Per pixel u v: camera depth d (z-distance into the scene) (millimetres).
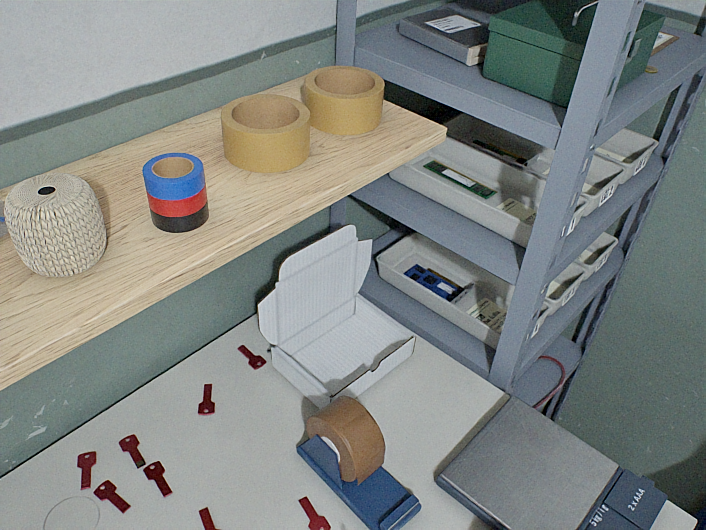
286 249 1069
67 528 753
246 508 787
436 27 888
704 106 1083
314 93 745
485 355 1036
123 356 894
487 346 1052
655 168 1106
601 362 1499
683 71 897
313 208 660
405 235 1278
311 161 712
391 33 932
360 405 775
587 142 706
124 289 534
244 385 936
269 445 859
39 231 501
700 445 1412
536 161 1089
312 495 805
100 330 516
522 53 767
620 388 1496
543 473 816
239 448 853
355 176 693
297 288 903
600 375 1520
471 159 1040
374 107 759
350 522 780
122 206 626
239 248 600
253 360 971
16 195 509
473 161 1039
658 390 1423
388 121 799
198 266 569
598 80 665
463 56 847
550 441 855
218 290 984
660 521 802
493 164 1015
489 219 921
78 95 657
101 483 801
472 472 812
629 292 1358
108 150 708
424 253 1224
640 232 1238
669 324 1326
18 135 629
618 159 1114
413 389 948
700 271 1225
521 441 853
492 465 822
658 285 1302
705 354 1300
